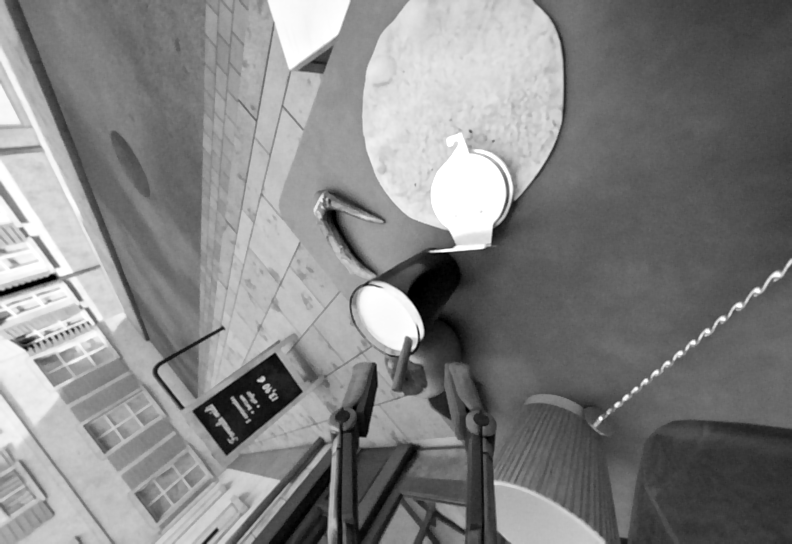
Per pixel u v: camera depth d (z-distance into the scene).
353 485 0.089
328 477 2.537
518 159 0.206
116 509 7.794
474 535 0.077
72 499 7.467
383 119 0.253
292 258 1.869
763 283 0.155
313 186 0.349
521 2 0.166
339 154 0.302
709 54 0.139
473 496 0.083
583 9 0.156
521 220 0.225
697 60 0.142
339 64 0.255
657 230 0.180
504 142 0.206
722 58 0.137
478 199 0.218
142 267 4.906
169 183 2.509
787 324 0.165
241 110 1.488
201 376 6.699
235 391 2.092
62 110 3.415
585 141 0.181
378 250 0.333
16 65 3.343
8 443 7.402
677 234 0.175
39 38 2.759
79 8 2.016
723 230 0.163
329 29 0.386
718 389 0.200
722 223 0.162
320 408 2.875
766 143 0.141
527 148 0.198
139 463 8.398
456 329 0.318
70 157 3.914
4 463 7.188
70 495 7.482
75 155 3.935
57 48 2.604
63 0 2.103
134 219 3.763
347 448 0.101
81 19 2.074
